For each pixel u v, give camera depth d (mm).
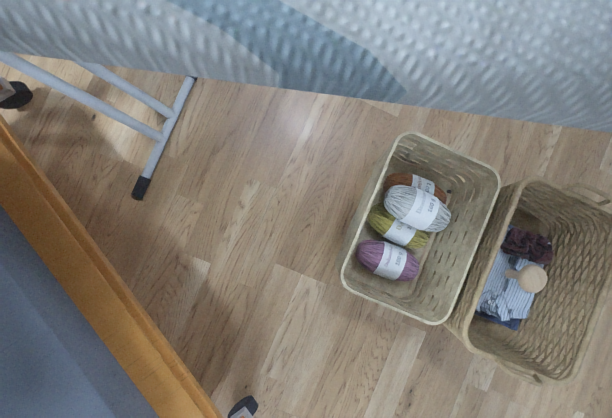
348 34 52
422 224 824
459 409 969
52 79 661
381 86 60
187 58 56
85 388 569
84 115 876
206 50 55
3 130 670
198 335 899
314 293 931
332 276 937
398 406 952
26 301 561
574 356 808
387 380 949
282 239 924
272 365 918
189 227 900
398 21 52
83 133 875
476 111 67
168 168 896
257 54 55
